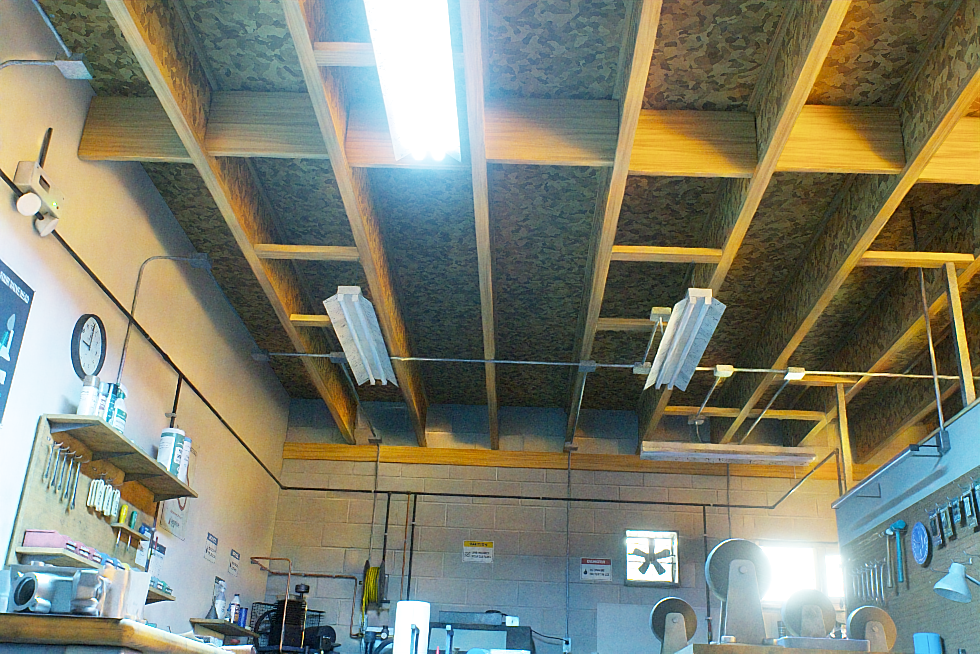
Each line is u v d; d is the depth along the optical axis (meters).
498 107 4.314
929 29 3.873
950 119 3.739
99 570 1.439
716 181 4.974
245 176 4.936
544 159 4.203
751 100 4.309
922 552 4.736
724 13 3.843
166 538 5.621
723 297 6.236
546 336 6.965
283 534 8.051
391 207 5.370
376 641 7.696
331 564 7.946
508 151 4.223
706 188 5.040
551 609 7.771
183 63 4.011
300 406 8.485
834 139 4.210
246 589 7.320
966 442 4.425
